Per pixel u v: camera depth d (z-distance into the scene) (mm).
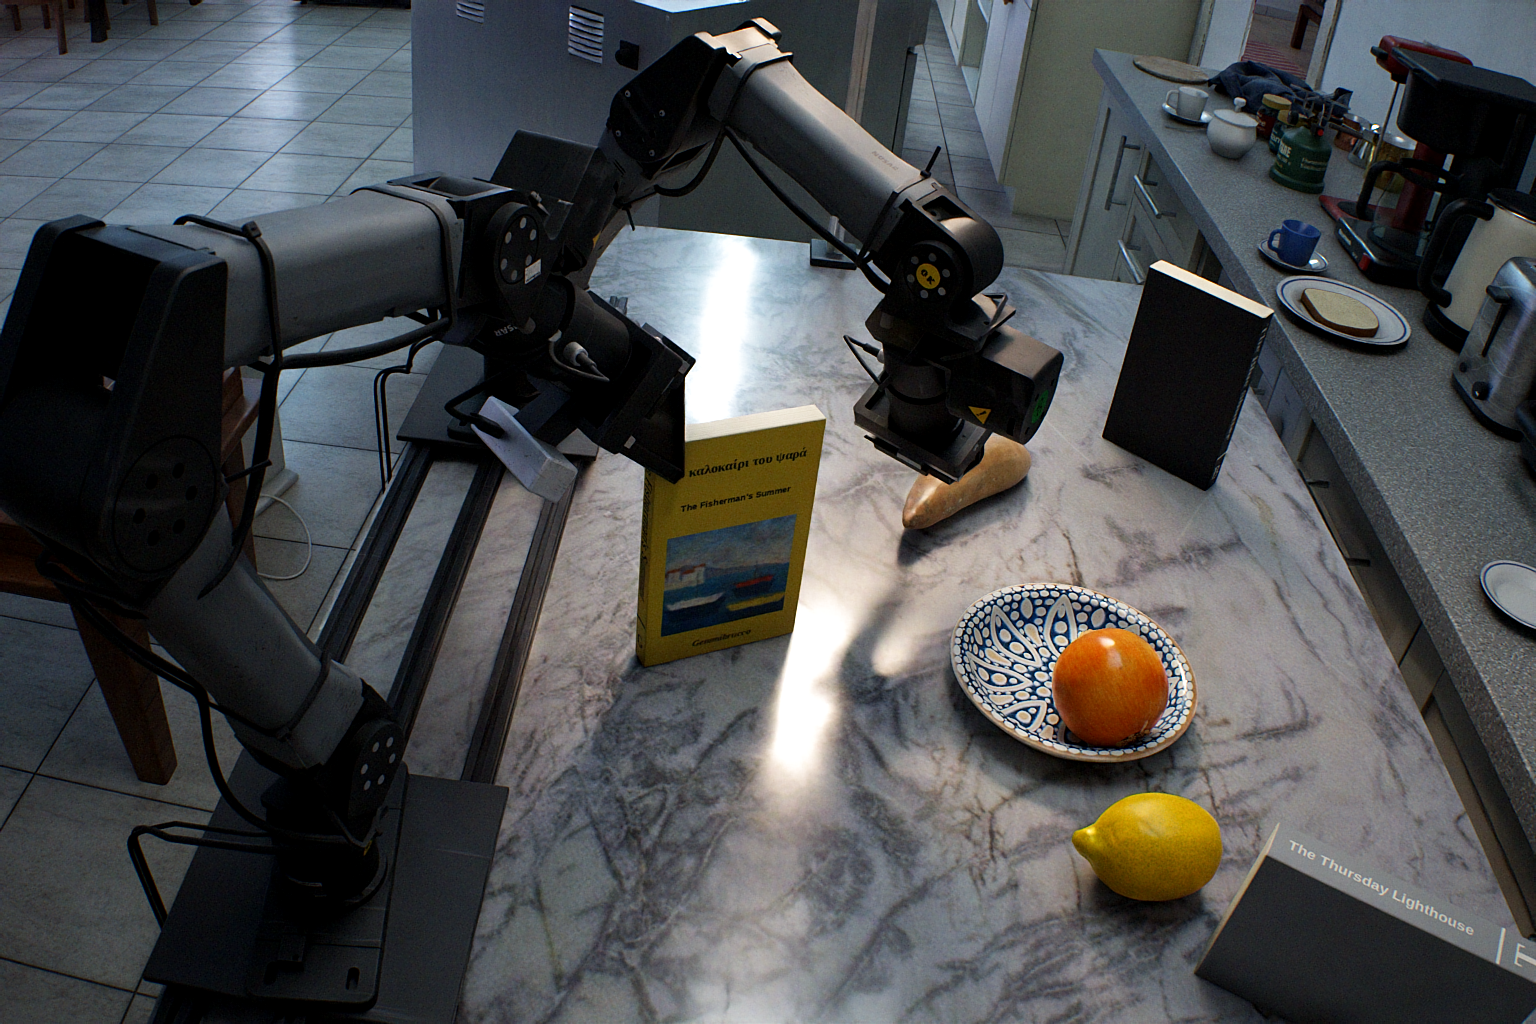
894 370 876
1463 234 1727
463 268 599
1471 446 1340
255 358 481
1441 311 1591
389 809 742
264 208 3676
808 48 2313
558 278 714
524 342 696
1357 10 2571
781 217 2499
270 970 640
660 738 868
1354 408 1382
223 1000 647
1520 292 1322
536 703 883
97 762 1837
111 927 1589
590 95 2214
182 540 441
